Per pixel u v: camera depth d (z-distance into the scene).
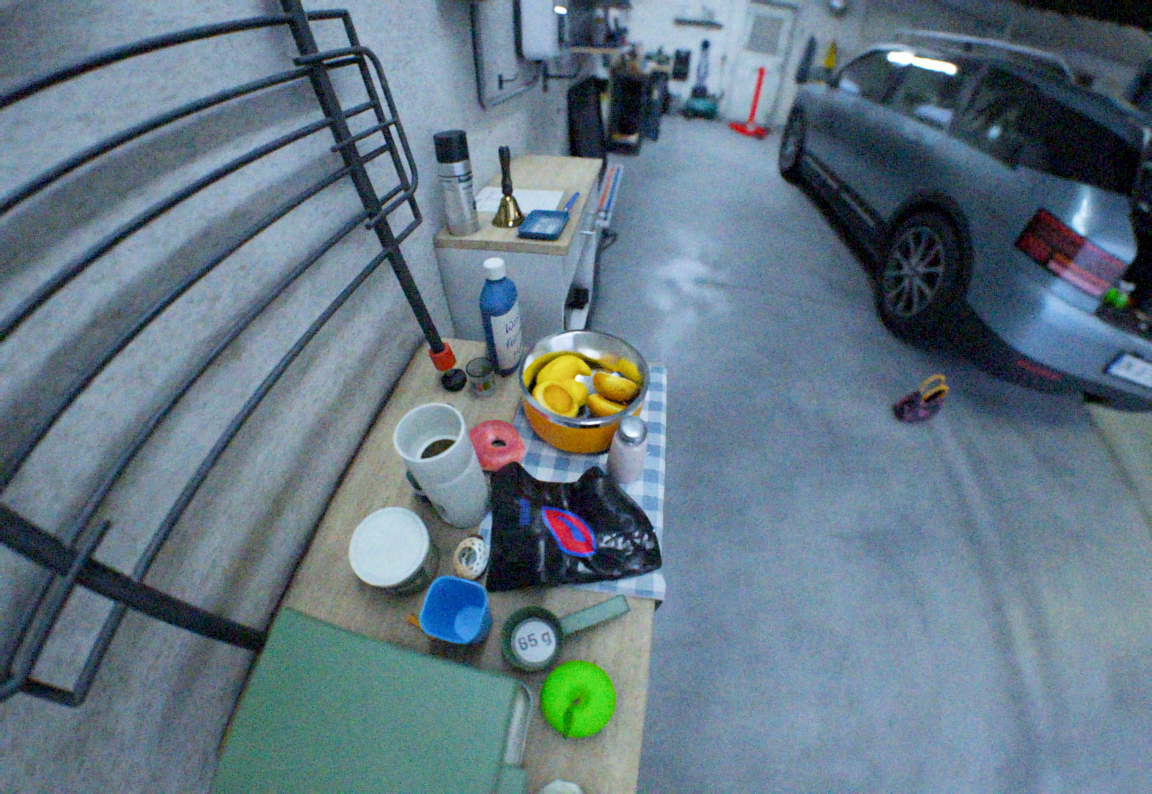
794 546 1.148
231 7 0.228
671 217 2.734
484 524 0.527
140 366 0.250
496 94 0.907
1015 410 1.543
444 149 0.620
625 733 0.361
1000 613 0.921
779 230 2.704
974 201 1.250
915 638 0.918
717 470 1.341
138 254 0.231
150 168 0.220
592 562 0.464
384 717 0.218
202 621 0.239
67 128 0.143
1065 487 1.219
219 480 0.348
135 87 0.181
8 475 0.120
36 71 0.104
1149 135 0.631
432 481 0.418
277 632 0.247
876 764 0.707
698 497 1.272
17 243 0.133
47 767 0.117
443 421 0.461
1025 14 2.260
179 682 0.275
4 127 0.099
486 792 0.192
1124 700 0.588
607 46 1.436
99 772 0.161
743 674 0.907
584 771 0.335
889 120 1.828
